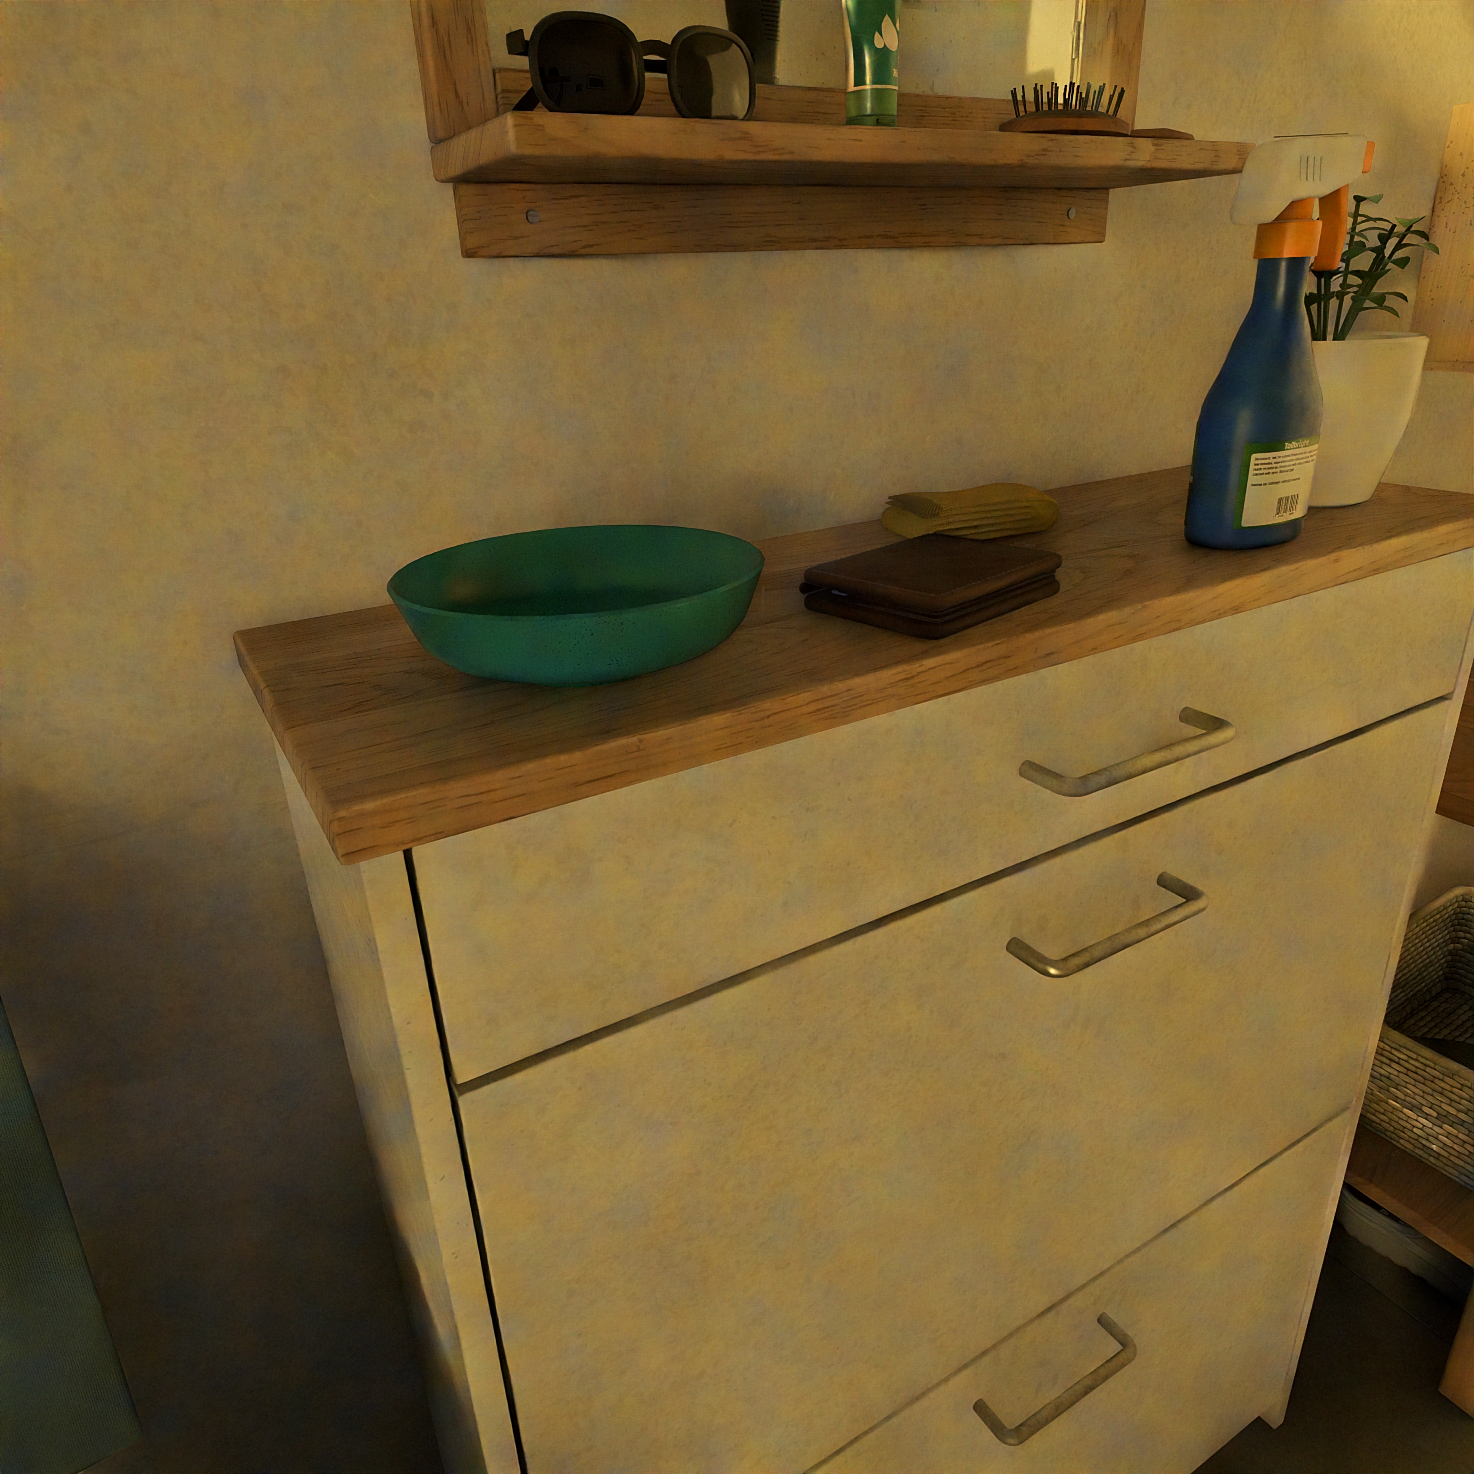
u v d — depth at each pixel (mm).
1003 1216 691
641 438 669
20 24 457
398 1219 629
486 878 409
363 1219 749
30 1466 461
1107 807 605
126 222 498
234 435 550
